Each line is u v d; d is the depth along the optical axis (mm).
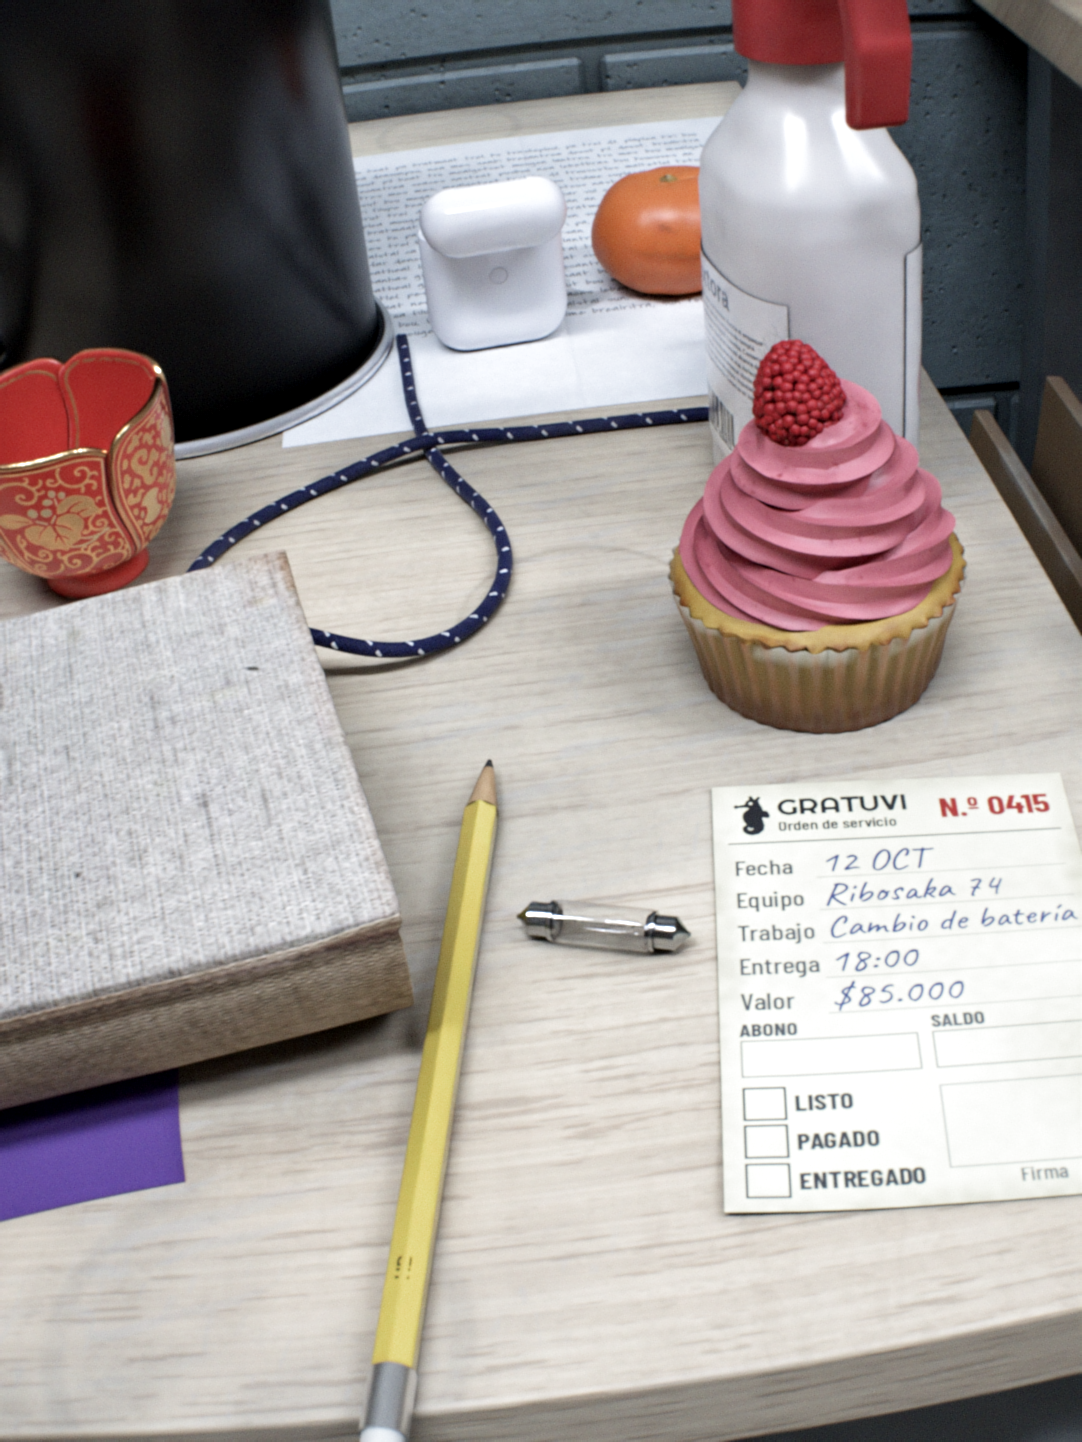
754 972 325
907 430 422
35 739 335
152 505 432
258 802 314
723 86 742
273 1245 284
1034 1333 262
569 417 503
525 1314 270
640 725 388
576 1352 263
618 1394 258
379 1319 265
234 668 347
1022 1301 261
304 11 462
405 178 676
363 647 403
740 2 371
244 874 299
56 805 319
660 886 347
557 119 721
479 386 523
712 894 344
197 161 456
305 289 499
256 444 508
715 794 366
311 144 481
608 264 555
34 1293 278
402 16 720
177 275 473
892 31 339
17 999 280
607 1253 278
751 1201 282
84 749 331
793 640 361
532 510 463
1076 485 731
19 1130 307
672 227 540
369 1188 293
